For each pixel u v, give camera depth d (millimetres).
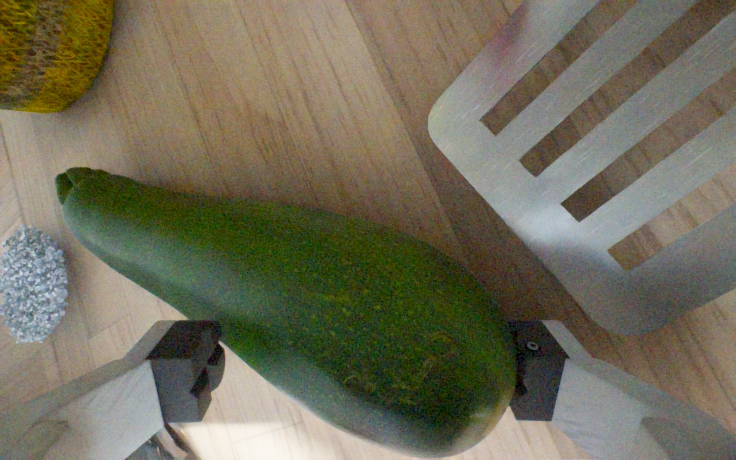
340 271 81
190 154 172
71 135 216
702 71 74
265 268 89
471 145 96
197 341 86
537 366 83
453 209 118
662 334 95
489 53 93
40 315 196
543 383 85
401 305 74
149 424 82
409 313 73
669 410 67
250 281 90
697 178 75
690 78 75
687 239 76
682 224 93
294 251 89
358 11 133
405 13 125
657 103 78
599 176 101
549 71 106
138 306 189
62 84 192
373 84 131
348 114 135
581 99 84
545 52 87
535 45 88
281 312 82
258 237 98
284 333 81
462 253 117
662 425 64
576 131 103
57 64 181
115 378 74
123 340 195
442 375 70
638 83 97
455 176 118
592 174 84
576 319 104
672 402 69
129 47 191
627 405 72
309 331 78
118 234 132
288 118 147
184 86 173
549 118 87
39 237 210
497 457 113
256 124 154
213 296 97
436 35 121
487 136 94
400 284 77
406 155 125
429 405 69
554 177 87
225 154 162
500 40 92
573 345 87
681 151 76
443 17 120
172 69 177
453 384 69
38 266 203
